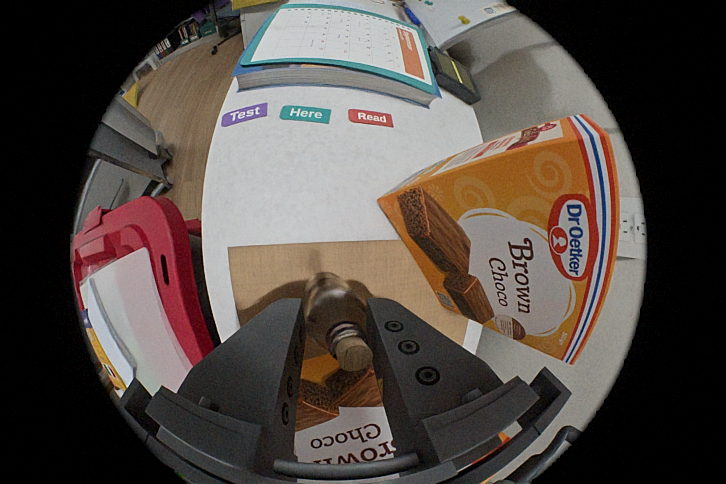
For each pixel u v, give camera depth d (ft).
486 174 0.200
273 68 0.329
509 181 0.172
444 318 0.704
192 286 0.432
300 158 0.499
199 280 0.633
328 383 0.414
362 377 0.420
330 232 0.549
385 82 0.484
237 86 0.378
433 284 0.620
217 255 0.447
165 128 1.588
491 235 0.263
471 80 0.589
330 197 0.539
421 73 0.455
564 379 0.300
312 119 0.487
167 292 0.338
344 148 0.536
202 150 2.098
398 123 0.584
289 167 0.492
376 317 0.257
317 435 0.239
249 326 0.207
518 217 0.190
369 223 0.582
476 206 0.256
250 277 0.471
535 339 0.253
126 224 0.242
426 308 0.664
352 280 0.564
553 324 0.188
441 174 0.280
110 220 0.186
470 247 0.334
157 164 1.474
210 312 0.705
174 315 0.347
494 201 0.217
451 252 0.407
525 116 0.507
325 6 0.236
